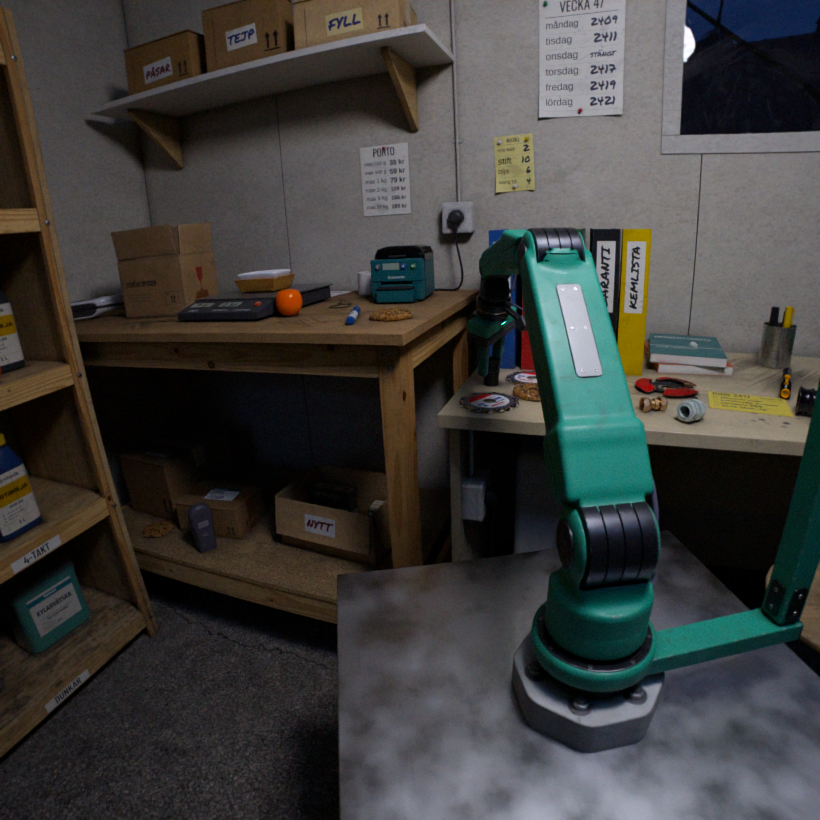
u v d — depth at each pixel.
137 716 1.156
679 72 1.110
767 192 1.135
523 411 0.933
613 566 0.461
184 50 1.273
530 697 0.525
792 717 0.506
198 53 1.296
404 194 1.445
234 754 1.065
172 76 1.311
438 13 1.244
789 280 1.181
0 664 1.181
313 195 1.541
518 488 1.094
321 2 1.110
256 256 1.680
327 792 0.979
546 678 0.547
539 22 1.174
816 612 0.742
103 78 1.505
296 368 1.026
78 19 1.397
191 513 1.359
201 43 1.302
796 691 0.536
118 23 1.525
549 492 1.069
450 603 0.745
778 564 0.523
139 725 1.131
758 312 1.232
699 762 0.472
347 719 0.559
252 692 1.237
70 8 1.369
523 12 1.179
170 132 1.575
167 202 1.729
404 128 1.382
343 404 1.757
